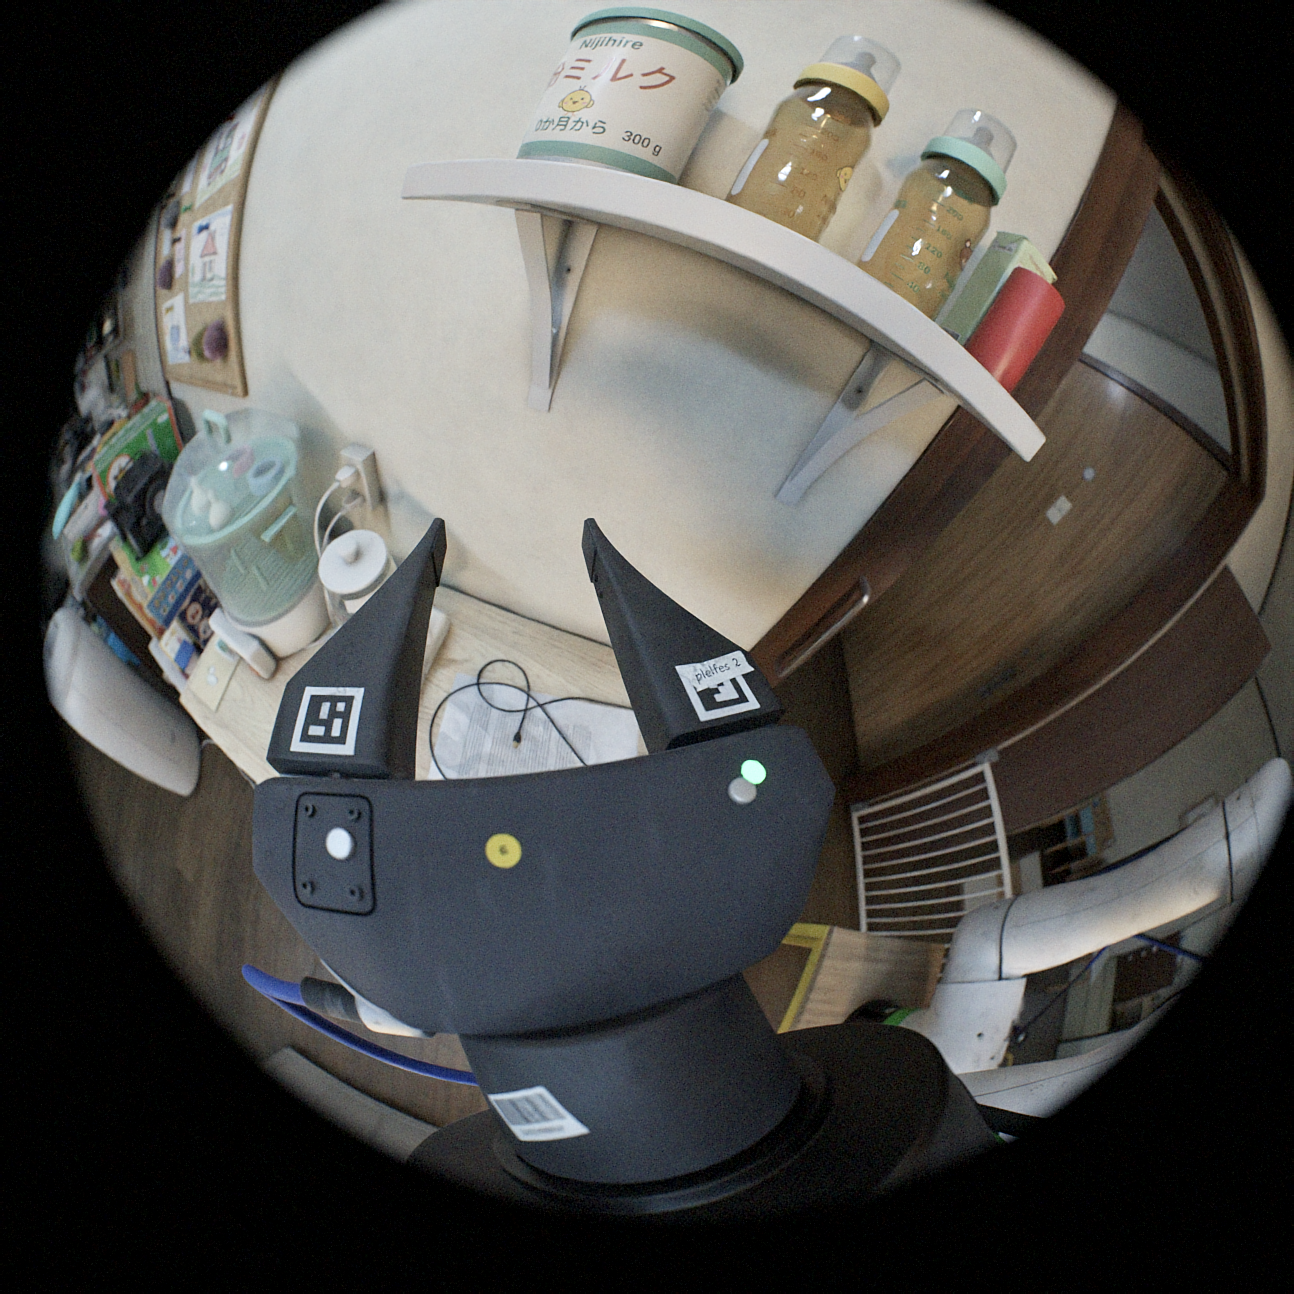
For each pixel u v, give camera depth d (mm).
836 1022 248
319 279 191
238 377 234
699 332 272
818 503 381
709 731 88
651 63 56
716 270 232
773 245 116
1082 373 772
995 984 143
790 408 312
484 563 506
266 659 295
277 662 329
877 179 148
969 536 1383
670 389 313
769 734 81
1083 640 730
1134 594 561
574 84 63
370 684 66
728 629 550
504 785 55
